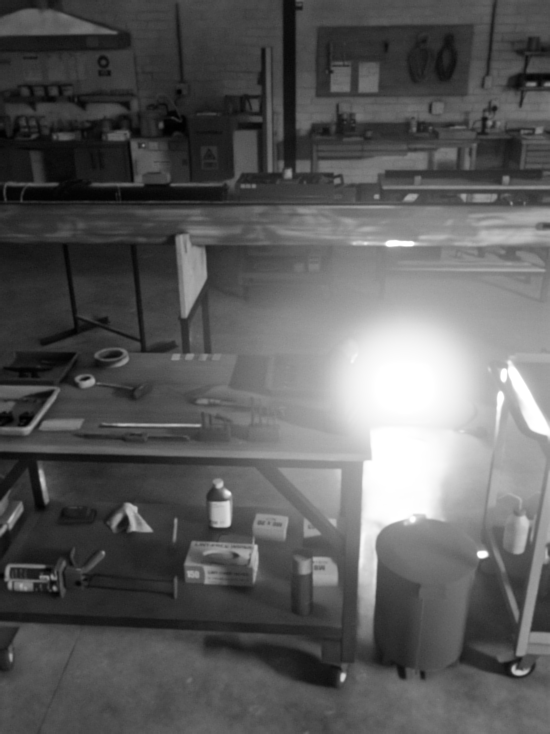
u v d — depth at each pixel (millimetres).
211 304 5404
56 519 2511
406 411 3683
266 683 2219
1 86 7803
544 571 2229
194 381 2151
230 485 3207
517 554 2453
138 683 2226
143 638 2393
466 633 2393
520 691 2179
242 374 2191
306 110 7703
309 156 7907
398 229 3313
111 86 7718
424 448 3472
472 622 2438
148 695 2185
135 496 3140
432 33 7280
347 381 1806
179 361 2286
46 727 2088
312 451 1777
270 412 1948
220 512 2404
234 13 7352
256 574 2238
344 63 7423
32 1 7226
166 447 1804
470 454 3416
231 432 1856
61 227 3429
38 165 8173
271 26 7379
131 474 3300
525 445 3484
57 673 2266
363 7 7241
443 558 2114
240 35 7436
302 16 7318
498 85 7457
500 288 5650
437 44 7319
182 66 7607
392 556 2133
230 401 2029
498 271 5256
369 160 7877
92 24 7111
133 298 5556
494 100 7481
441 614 2099
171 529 2450
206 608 2107
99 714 2125
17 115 7922
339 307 5304
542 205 3261
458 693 2175
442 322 4996
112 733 2066
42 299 5565
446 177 5035
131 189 4166
